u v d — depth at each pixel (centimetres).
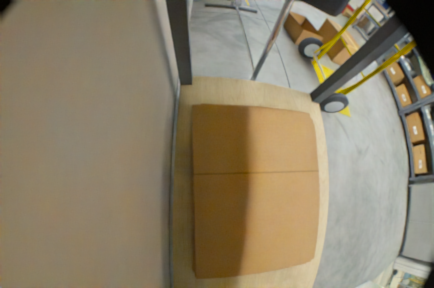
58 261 6.9
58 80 6.6
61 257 7.3
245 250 38.5
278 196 39.8
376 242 59.6
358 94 71.1
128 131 20.0
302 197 39.7
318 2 17.9
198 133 41.5
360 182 64.6
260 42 73.2
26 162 5.2
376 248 58.9
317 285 58.9
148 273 27.2
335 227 62.4
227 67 70.7
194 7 77.8
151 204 32.2
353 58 19.9
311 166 40.6
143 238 26.3
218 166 40.7
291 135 41.5
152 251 31.4
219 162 40.8
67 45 6.0
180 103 45.7
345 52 56.8
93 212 12.5
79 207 10.5
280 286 39.9
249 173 40.4
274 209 39.5
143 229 26.7
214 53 71.8
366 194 63.7
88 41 8.0
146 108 26.3
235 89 46.2
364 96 71.2
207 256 38.4
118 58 13.8
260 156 40.9
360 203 63.3
